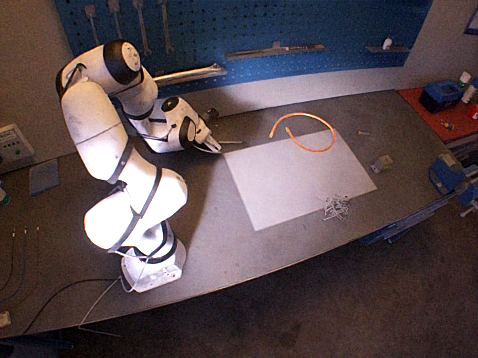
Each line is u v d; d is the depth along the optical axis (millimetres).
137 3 674
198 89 1078
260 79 1147
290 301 1597
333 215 1006
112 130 499
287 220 980
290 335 1473
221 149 1158
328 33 1053
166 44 834
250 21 906
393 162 1185
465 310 1545
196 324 1480
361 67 1280
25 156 967
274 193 1044
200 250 896
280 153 1162
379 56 1254
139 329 1427
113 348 1340
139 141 1159
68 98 448
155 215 579
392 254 1805
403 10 1045
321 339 1462
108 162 501
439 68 1528
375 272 1724
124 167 518
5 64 679
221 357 1378
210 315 1519
